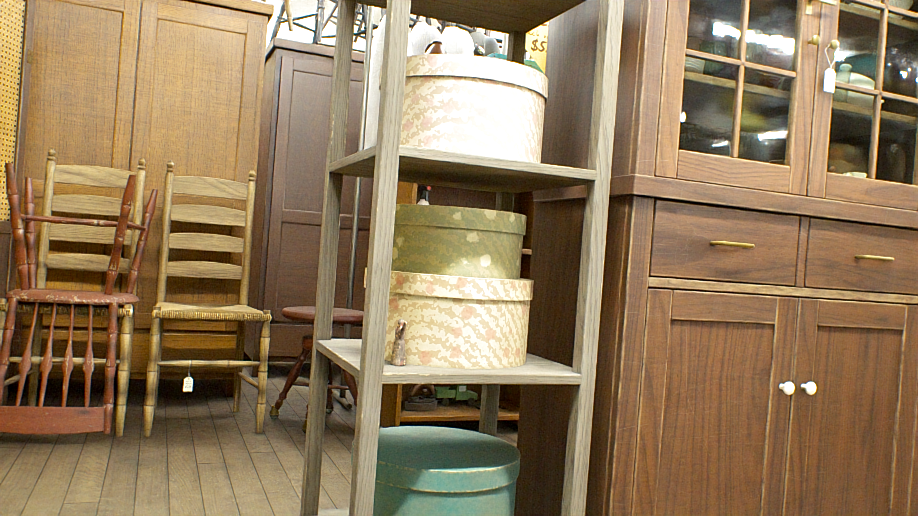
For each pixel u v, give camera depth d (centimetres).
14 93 296.3
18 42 268.0
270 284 386.7
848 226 169.3
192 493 205.9
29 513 183.1
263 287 387.3
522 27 180.7
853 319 170.9
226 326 331.0
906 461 179.1
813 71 163.8
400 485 141.7
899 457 178.2
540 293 179.9
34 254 272.1
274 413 297.0
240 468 231.5
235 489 211.8
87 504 191.9
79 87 305.7
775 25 186.8
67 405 296.0
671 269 151.0
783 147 214.3
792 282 163.5
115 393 324.2
